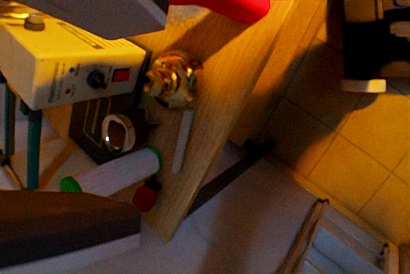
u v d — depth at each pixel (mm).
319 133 1343
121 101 661
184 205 668
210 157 598
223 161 1256
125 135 552
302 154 1411
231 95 540
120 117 557
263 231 978
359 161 1267
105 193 532
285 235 1006
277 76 1168
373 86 1001
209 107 571
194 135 606
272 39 475
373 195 1260
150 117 659
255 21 482
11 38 421
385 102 1146
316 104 1319
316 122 1338
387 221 1243
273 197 1182
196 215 915
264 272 818
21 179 598
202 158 609
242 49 507
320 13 1175
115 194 840
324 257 980
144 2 54
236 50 514
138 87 624
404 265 1045
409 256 1139
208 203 988
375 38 951
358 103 1214
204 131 591
